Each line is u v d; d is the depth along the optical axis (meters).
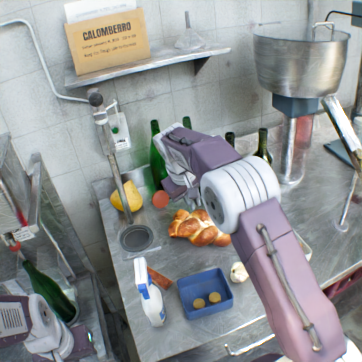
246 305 0.734
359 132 1.173
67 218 1.039
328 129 1.390
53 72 0.879
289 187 1.086
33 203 0.715
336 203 0.980
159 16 0.898
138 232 0.988
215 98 1.139
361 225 0.879
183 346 0.666
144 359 0.648
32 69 0.849
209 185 0.386
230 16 0.973
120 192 0.934
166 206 1.094
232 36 1.019
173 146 0.520
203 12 0.936
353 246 0.820
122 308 1.671
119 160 1.142
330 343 0.305
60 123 0.980
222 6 0.944
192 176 0.685
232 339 0.737
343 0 1.072
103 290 1.323
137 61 0.820
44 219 0.997
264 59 0.798
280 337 0.336
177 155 0.529
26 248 1.035
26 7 0.741
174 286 0.815
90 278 1.164
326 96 0.769
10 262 0.999
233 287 0.786
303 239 0.880
